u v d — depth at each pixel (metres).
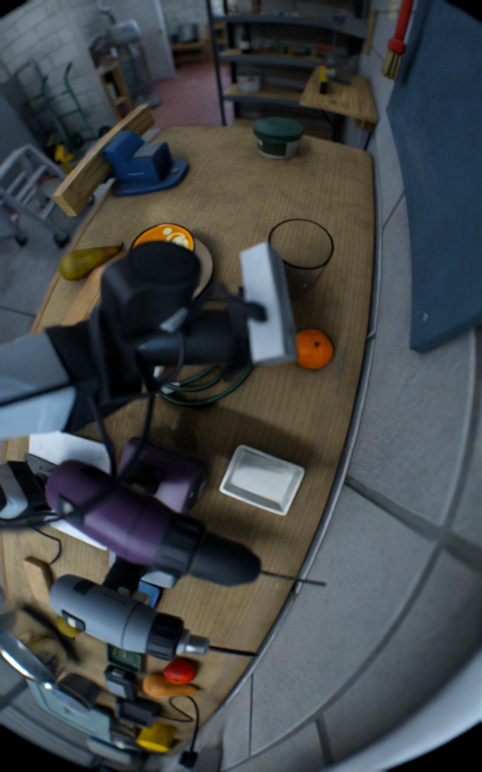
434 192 0.183
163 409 0.392
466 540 0.095
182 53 2.329
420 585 0.111
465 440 0.134
